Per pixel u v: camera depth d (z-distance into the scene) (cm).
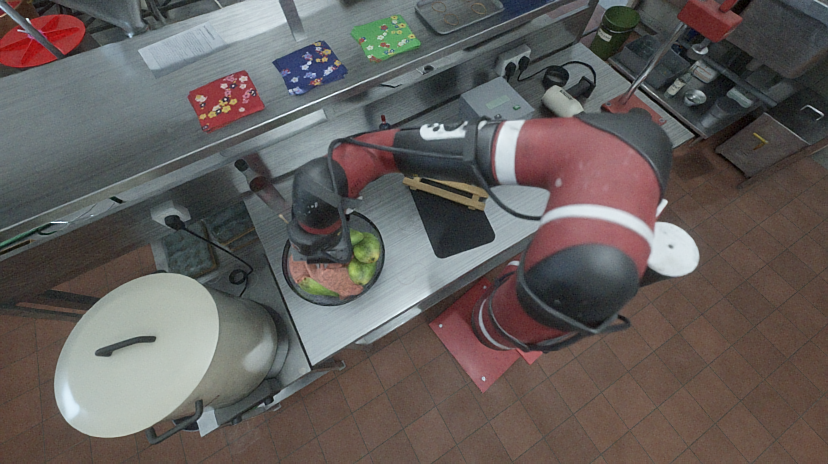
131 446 149.1
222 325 78.4
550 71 126.6
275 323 109.4
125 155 59.2
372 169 52.5
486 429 150.7
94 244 88.4
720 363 162.2
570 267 26.0
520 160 36.9
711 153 217.0
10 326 172.4
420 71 127.7
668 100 219.0
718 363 162.2
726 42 206.7
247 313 93.7
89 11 79.6
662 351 164.7
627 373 160.4
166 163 58.5
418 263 93.8
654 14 252.9
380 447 148.1
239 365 85.4
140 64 69.4
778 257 185.6
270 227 99.1
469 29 73.7
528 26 138.9
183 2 191.2
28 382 160.9
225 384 82.5
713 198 202.3
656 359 163.1
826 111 183.3
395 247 96.0
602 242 25.2
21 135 61.3
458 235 97.0
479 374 159.5
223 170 90.8
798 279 180.1
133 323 74.1
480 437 149.4
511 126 38.2
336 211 48.0
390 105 105.1
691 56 91.1
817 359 162.7
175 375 69.9
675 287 178.6
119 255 98.8
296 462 145.9
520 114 99.2
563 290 27.2
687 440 148.5
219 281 125.7
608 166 28.5
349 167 48.5
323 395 157.2
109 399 67.9
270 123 63.1
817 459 145.4
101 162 58.5
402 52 70.4
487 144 38.7
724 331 168.6
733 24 80.6
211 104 63.8
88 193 55.8
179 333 73.4
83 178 57.1
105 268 185.7
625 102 116.7
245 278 125.0
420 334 168.9
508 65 113.8
